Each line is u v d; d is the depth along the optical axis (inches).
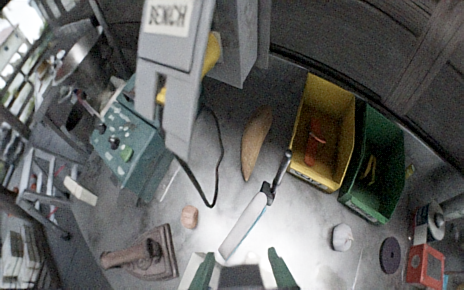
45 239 47.02
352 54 12.69
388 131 12.17
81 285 39.25
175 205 15.03
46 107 27.93
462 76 4.72
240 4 4.42
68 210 52.99
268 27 6.16
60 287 37.79
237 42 5.27
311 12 12.64
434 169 10.00
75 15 39.14
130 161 12.13
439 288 5.05
